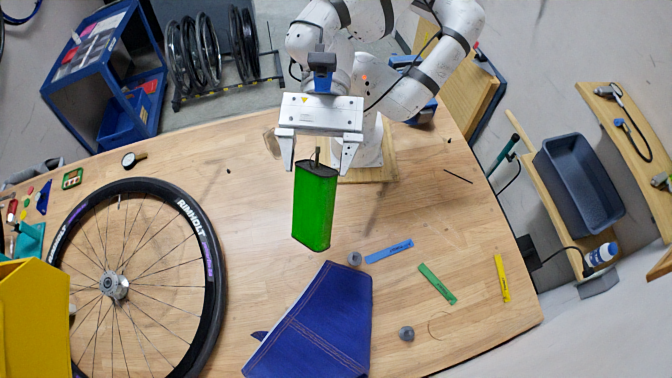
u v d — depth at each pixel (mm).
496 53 1329
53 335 123
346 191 716
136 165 748
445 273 618
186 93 1946
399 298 592
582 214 741
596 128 851
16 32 789
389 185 726
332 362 495
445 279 611
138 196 699
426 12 476
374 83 502
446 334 551
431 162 762
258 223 672
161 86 1944
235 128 811
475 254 638
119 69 2074
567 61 905
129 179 684
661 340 135
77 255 604
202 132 804
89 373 457
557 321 502
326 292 595
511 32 1170
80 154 1480
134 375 477
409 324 565
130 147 780
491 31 1308
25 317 103
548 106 1085
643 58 553
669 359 100
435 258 635
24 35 863
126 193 702
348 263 630
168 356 510
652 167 512
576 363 236
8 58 767
